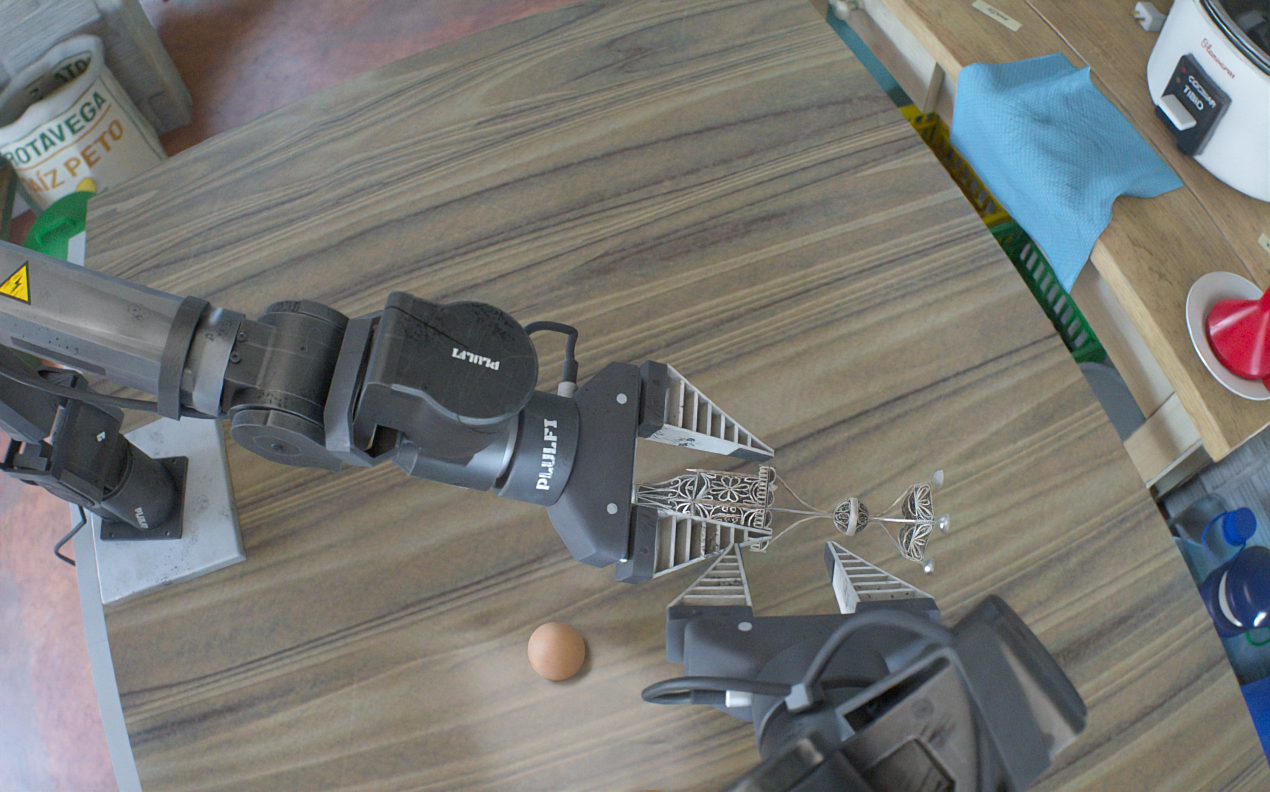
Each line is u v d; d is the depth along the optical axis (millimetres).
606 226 811
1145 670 590
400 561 671
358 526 686
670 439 506
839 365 734
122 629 644
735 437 511
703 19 947
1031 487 673
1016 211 803
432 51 947
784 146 849
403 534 682
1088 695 587
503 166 853
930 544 657
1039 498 668
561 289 781
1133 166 733
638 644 634
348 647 639
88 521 697
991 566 645
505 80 914
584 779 587
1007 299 757
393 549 676
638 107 882
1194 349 641
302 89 2054
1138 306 670
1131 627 609
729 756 591
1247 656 1236
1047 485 672
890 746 234
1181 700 573
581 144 861
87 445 557
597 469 454
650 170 841
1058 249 762
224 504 681
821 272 777
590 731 605
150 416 743
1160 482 1322
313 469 711
